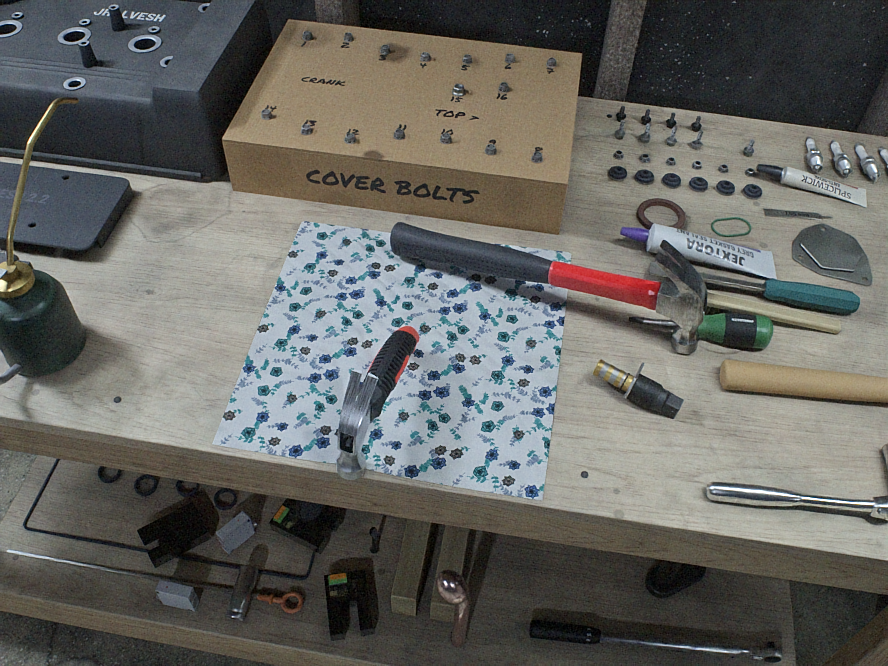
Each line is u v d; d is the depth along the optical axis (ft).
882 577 2.644
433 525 4.547
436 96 3.392
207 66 3.224
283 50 3.575
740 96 4.124
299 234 3.219
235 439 2.626
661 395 2.695
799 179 3.446
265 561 4.383
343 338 2.897
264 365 2.814
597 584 4.359
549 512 2.535
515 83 3.469
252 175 3.292
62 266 3.080
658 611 4.274
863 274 3.170
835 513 2.525
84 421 2.652
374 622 4.195
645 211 3.371
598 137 3.671
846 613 5.037
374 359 2.622
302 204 3.334
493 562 4.421
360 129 3.238
